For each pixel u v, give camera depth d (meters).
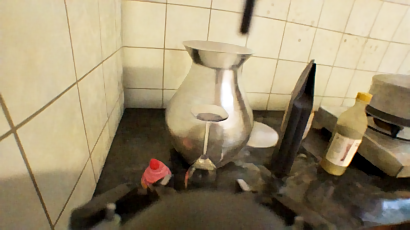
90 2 0.344
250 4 0.056
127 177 0.435
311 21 0.752
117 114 0.609
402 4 0.807
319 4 0.728
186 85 0.439
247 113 0.453
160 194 0.114
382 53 0.900
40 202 0.213
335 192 0.465
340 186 0.486
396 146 0.538
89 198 0.358
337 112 0.733
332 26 0.781
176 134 0.434
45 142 0.221
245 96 0.461
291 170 0.528
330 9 0.747
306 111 0.436
